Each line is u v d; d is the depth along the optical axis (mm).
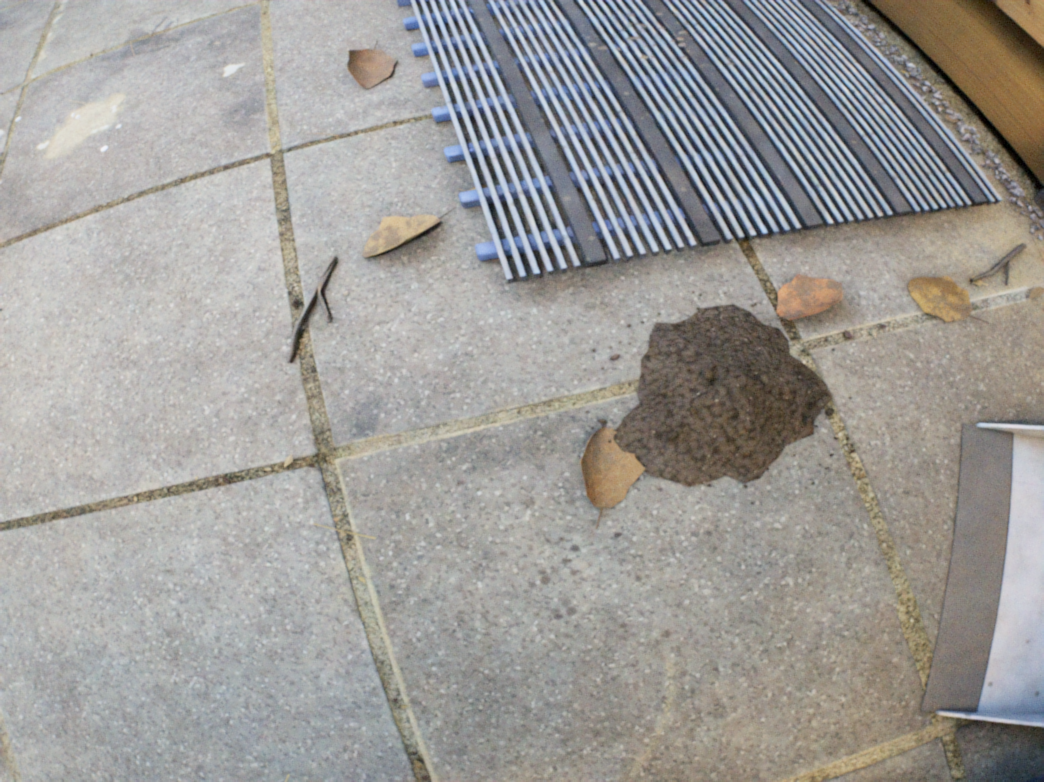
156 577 401
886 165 467
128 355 463
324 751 356
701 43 526
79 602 395
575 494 410
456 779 347
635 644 374
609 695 363
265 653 381
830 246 466
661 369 428
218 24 618
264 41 596
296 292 474
